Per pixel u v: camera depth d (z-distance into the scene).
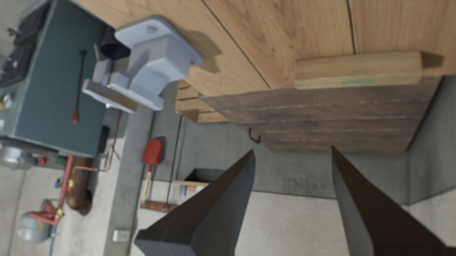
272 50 0.537
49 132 1.537
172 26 0.504
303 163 1.498
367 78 0.489
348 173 0.113
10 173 3.139
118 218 1.946
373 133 0.992
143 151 2.158
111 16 0.493
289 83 0.667
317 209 1.399
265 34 0.489
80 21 1.685
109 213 1.884
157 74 0.550
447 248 0.066
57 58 1.564
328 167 1.421
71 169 1.980
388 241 0.074
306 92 0.742
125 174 2.001
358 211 0.090
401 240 0.073
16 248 3.007
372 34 0.434
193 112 1.911
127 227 2.019
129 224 2.036
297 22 0.442
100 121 1.845
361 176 0.109
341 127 0.983
